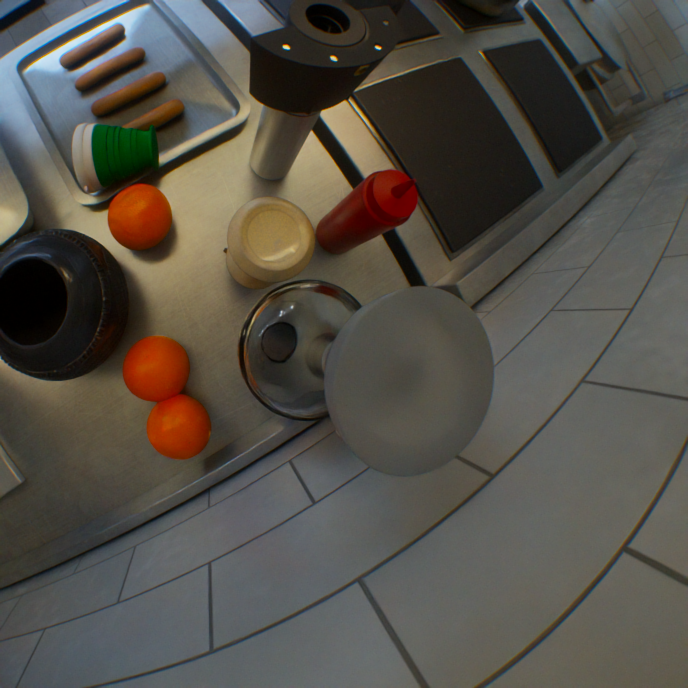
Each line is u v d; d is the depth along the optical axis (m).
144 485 0.463
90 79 0.417
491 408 0.237
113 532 0.402
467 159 0.483
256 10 0.462
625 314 0.190
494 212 0.489
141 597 0.260
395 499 0.221
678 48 0.375
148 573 0.295
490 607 0.106
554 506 0.127
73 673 0.184
